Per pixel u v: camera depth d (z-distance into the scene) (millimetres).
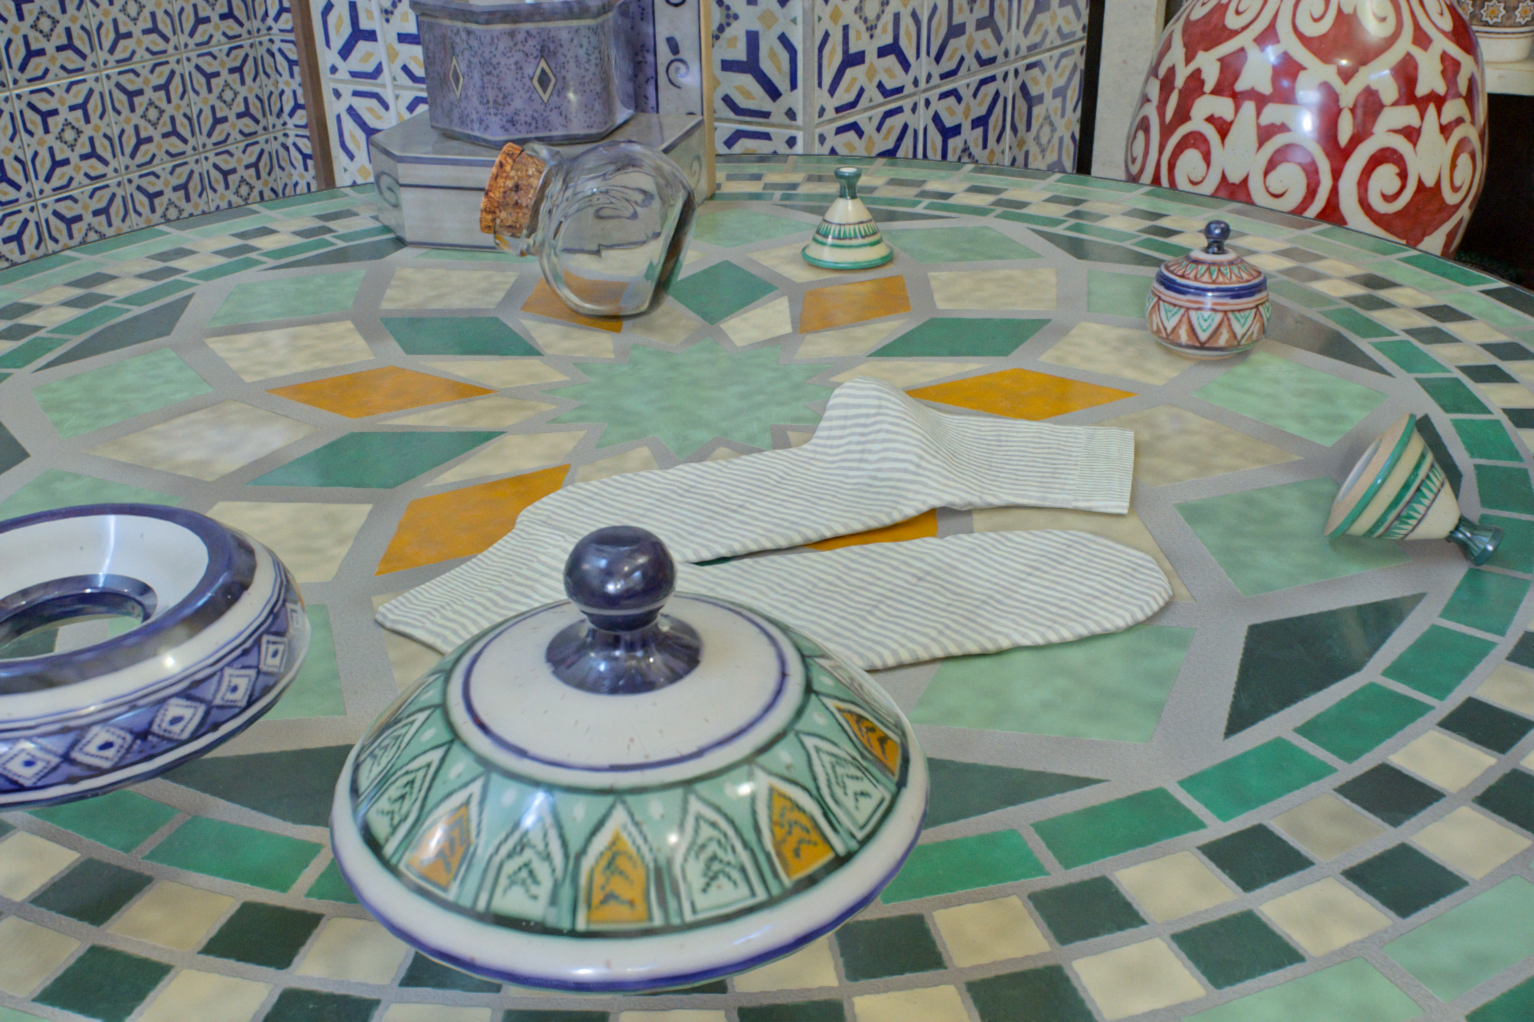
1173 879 359
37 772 303
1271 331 693
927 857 367
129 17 2185
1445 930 342
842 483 542
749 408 619
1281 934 342
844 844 274
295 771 402
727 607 319
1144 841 371
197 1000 328
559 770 269
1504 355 662
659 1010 324
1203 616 467
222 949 342
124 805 389
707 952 256
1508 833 372
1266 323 652
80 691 308
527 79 794
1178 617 467
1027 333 694
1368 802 384
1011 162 1364
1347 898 352
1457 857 365
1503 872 360
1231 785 391
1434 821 377
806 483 544
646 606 279
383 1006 326
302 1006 326
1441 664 441
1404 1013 320
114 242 844
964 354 671
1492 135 1673
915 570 485
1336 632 458
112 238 852
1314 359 660
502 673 293
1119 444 570
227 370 665
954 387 637
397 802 279
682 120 868
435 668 307
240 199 2439
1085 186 925
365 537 521
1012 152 1360
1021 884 358
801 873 267
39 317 732
